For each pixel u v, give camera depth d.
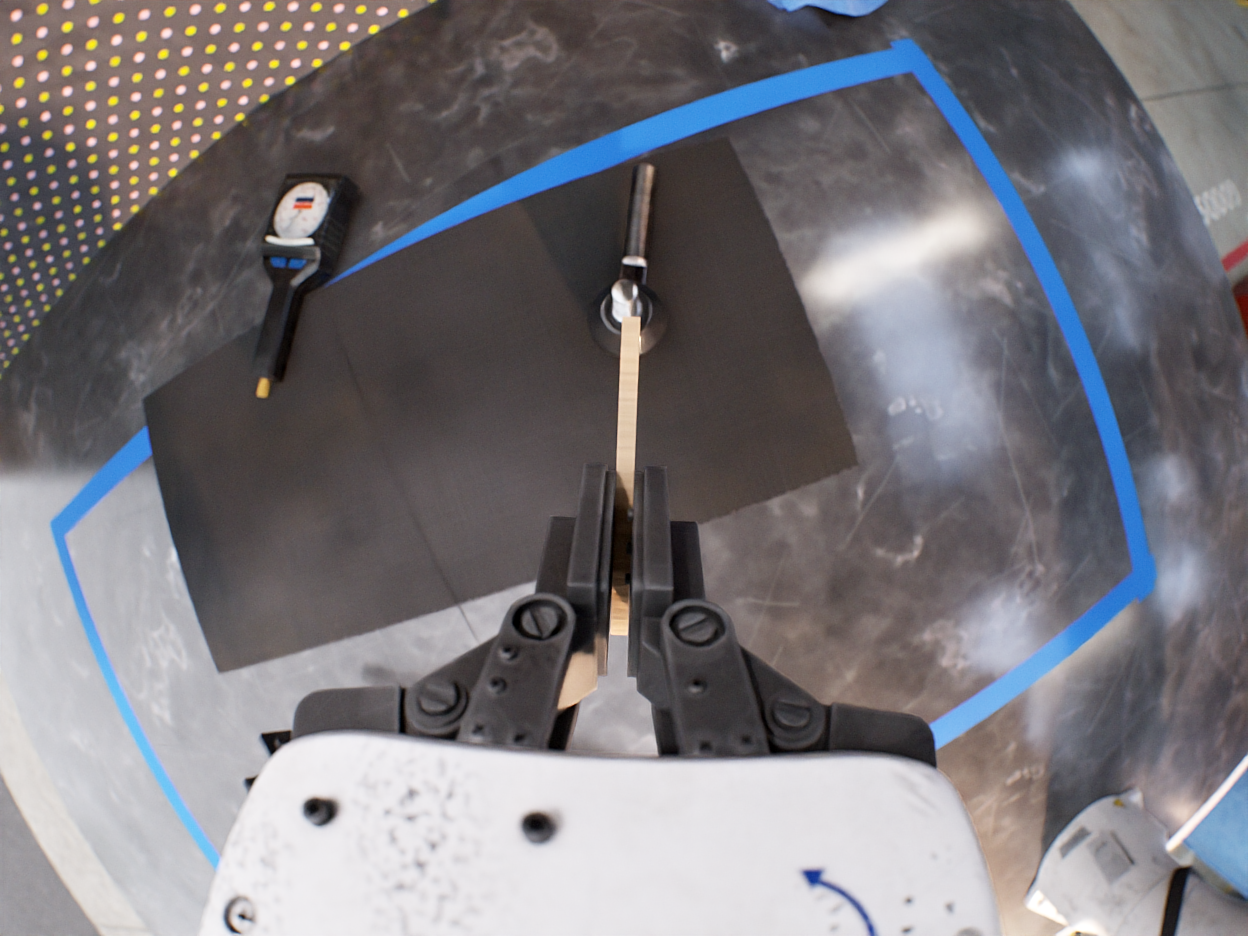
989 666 0.399
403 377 0.407
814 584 0.403
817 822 0.055
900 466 0.398
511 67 0.399
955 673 0.400
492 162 0.402
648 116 0.397
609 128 0.398
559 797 0.059
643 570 0.100
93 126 0.281
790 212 0.396
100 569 0.428
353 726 0.079
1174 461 0.386
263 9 0.300
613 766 0.064
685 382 0.400
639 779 0.062
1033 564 0.395
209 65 0.319
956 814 0.055
